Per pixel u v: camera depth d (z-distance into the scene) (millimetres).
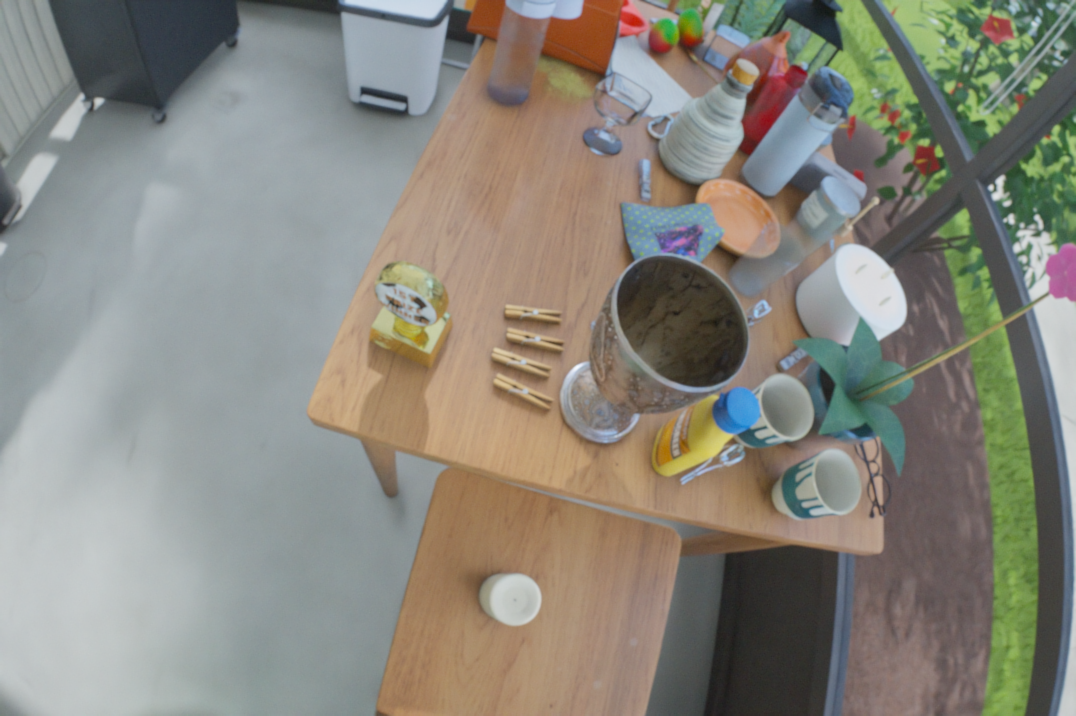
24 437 980
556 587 760
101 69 1261
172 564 989
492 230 686
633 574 795
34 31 1123
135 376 1144
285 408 1219
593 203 750
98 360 1130
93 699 775
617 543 812
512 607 631
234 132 1547
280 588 1038
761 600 1118
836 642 817
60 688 749
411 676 656
